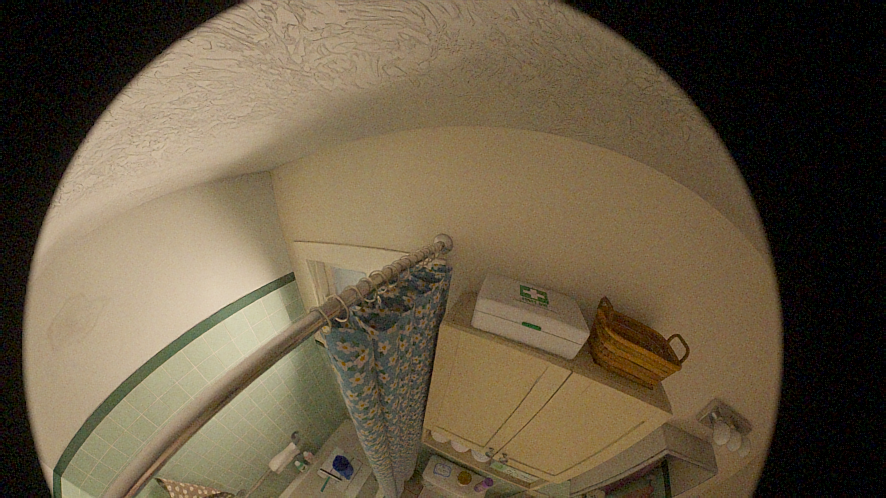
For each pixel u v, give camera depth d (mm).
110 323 294
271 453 1190
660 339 280
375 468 609
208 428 743
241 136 218
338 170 503
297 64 83
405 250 582
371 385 300
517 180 326
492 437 592
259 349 177
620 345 274
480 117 239
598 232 294
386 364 328
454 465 1302
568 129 183
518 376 414
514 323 365
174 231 414
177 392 580
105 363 291
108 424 295
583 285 376
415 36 62
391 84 152
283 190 650
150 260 375
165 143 107
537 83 99
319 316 226
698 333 218
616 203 237
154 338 462
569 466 487
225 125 154
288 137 303
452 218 455
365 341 287
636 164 164
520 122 221
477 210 413
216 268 614
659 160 108
